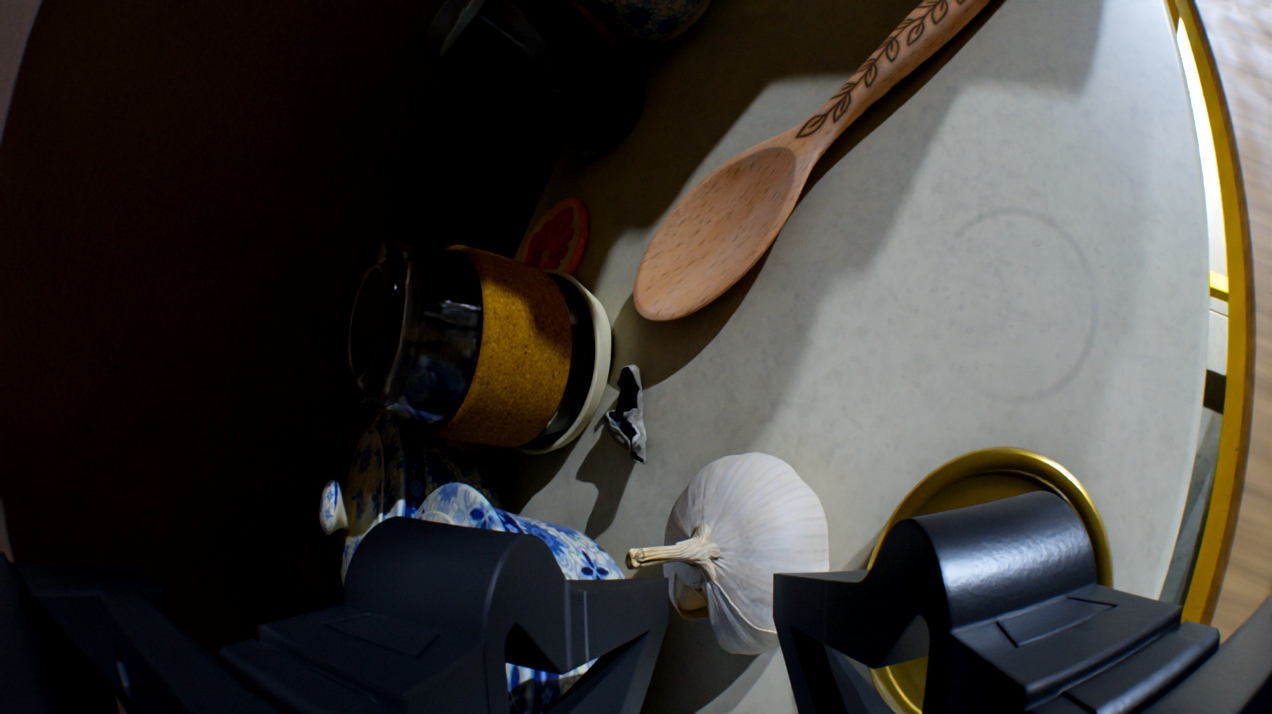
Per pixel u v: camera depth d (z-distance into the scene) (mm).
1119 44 96
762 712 136
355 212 459
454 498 156
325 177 424
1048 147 119
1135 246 90
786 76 221
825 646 74
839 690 63
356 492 218
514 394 194
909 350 144
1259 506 69
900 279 153
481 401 183
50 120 143
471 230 567
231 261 365
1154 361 80
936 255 145
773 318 187
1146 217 87
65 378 213
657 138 280
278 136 372
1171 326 77
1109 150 100
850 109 174
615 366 242
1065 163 114
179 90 270
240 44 307
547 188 360
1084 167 108
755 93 233
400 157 480
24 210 138
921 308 145
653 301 220
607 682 72
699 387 202
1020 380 114
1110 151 100
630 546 200
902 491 132
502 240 601
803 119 206
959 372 130
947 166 149
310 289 440
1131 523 75
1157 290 82
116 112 215
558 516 237
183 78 269
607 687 71
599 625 61
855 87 173
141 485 303
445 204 535
